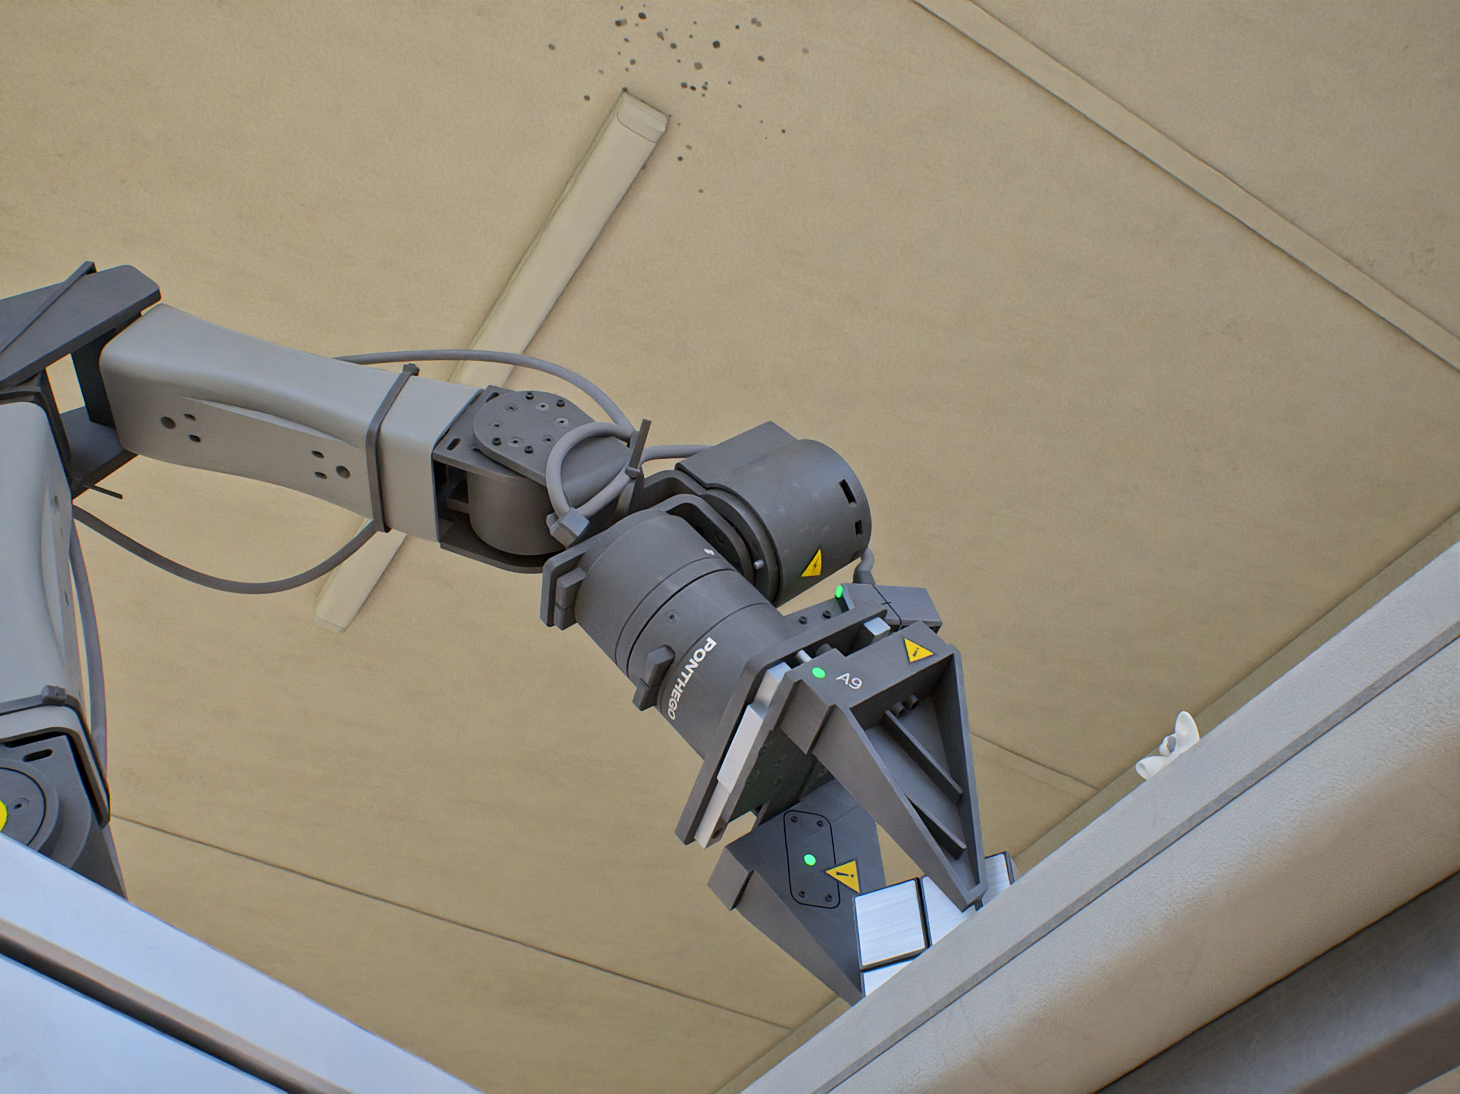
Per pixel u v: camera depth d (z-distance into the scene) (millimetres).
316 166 2057
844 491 600
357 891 3295
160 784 3013
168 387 614
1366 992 306
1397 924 306
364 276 2183
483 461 580
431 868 3239
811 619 562
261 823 3112
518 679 2813
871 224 2139
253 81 1968
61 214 2100
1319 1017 314
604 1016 3699
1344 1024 308
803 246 2162
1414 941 301
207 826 3116
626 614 535
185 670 2776
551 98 1993
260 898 3306
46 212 2098
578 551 551
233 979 257
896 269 2193
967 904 438
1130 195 2113
